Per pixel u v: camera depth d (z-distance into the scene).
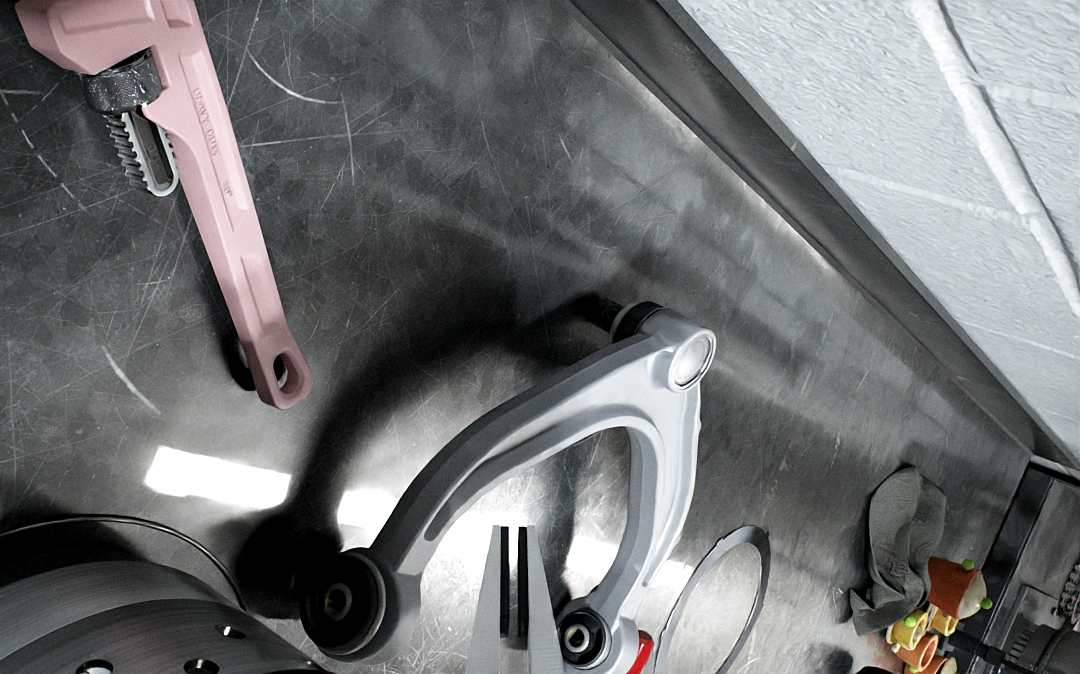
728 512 1.072
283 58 0.535
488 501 0.775
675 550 1.014
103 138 0.481
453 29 0.611
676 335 0.741
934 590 1.596
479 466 0.669
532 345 0.755
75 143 0.472
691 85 0.726
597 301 0.796
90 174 0.482
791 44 0.623
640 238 0.811
